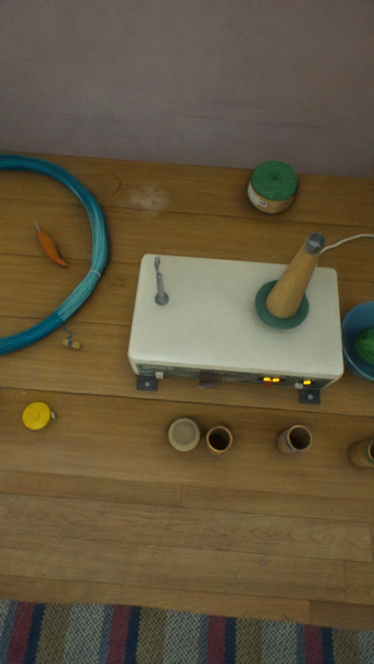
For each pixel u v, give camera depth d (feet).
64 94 3.087
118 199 3.006
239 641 4.041
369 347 2.360
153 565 4.288
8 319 2.621
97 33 2.645
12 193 3.004
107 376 2.493
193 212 2.977
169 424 2.391
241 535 4.416
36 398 2.431
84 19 2.571
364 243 2.909
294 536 4.425
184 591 4.206
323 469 2.315
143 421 2.394
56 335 2.587
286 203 2.868
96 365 2.518
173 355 2.155
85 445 2.335
